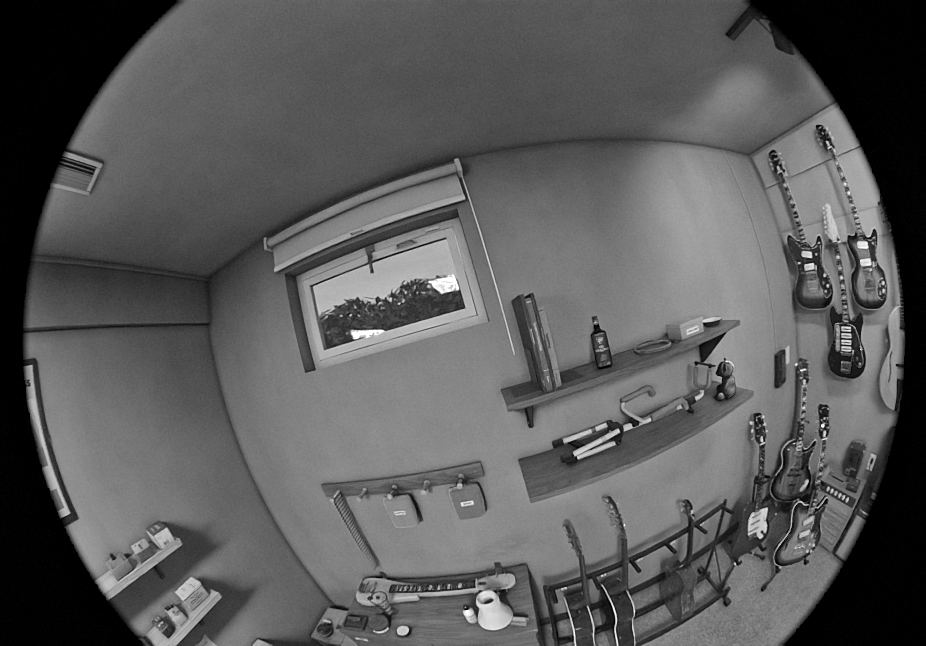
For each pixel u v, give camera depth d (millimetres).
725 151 873
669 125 761
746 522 729
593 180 951
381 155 811
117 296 456
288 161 642
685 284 949
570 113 744
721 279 932
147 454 509
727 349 947
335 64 367
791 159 486
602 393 993
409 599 897
